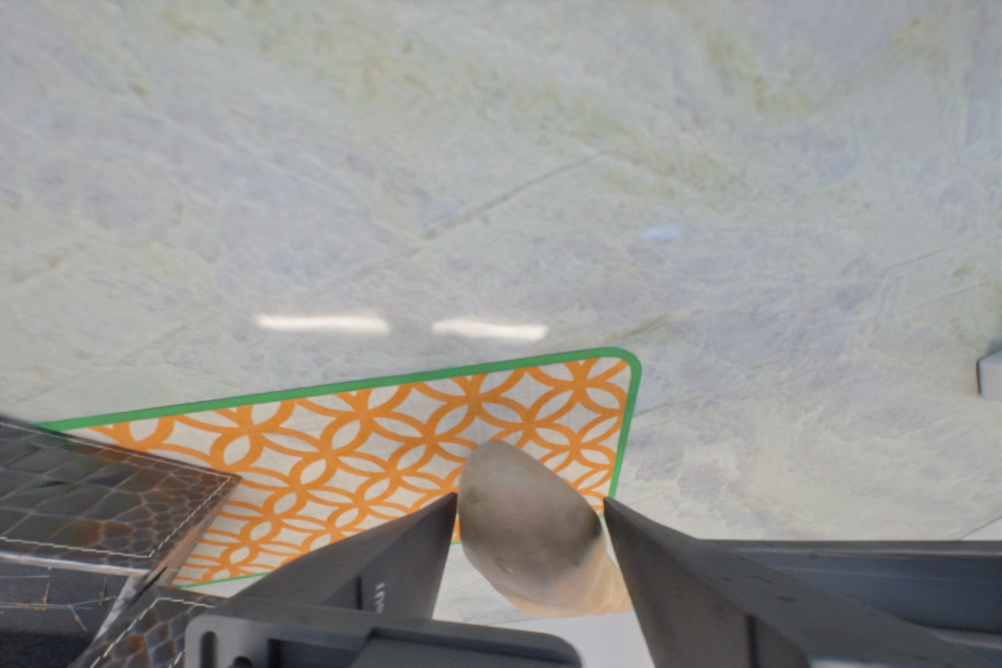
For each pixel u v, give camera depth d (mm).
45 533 116
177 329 134
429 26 91
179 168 103
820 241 145
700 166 121
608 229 130
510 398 176
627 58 100
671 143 115
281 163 105
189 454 172
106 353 136
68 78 89
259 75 93
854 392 212
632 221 130
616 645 381
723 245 140
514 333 154
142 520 137
